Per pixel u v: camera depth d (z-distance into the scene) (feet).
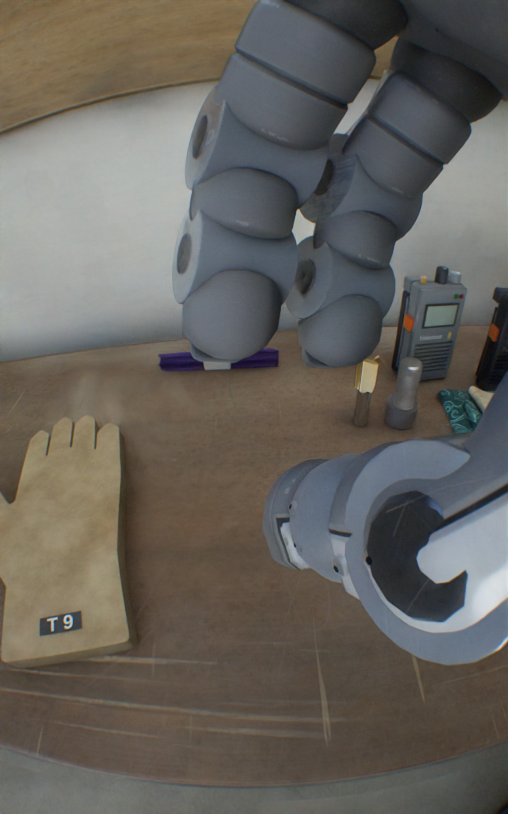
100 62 0.843
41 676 0.535
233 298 0.208
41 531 0.758
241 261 0.212
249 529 0.817
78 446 0.991
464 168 1.164
